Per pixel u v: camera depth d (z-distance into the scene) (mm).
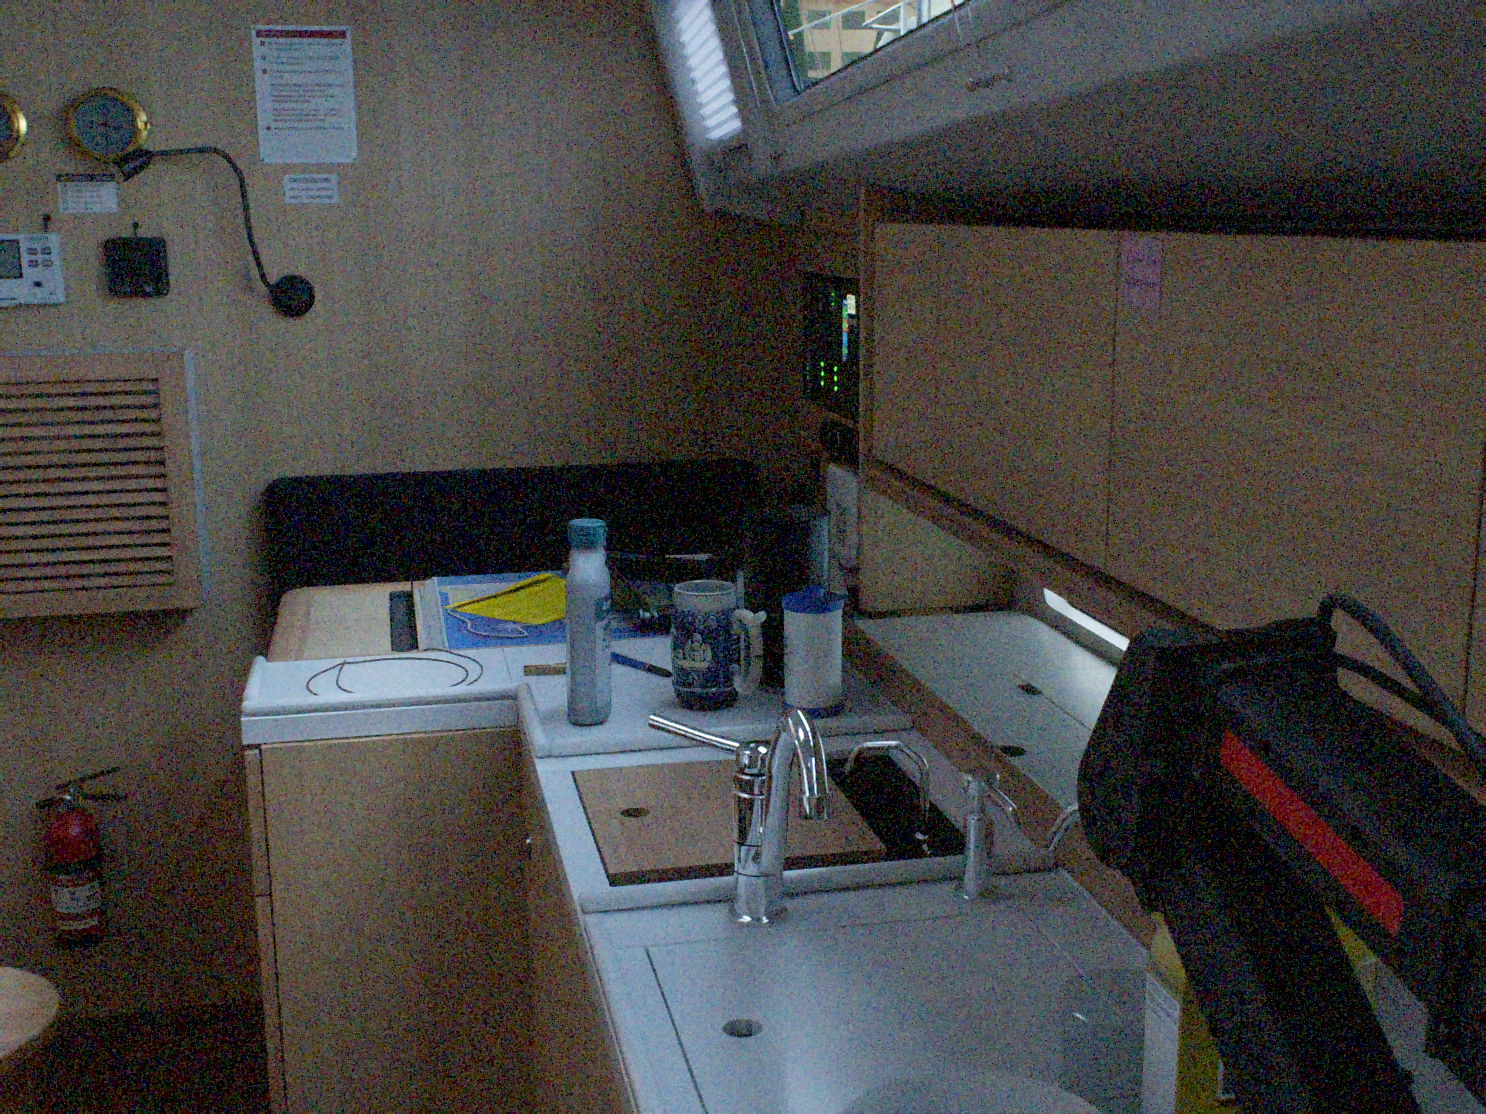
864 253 2194
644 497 3058
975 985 1203
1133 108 1160
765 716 1836
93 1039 3030
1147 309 1420
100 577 2827
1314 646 717
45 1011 2211
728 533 3092
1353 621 1137
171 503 2815
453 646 2166
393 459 3023
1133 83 1075
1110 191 1602
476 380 3025
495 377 3031
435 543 2987
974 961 1241
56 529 2790
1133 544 1470
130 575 2837
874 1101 917
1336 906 614
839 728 1762
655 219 3033
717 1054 1110
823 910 1332
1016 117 1342
